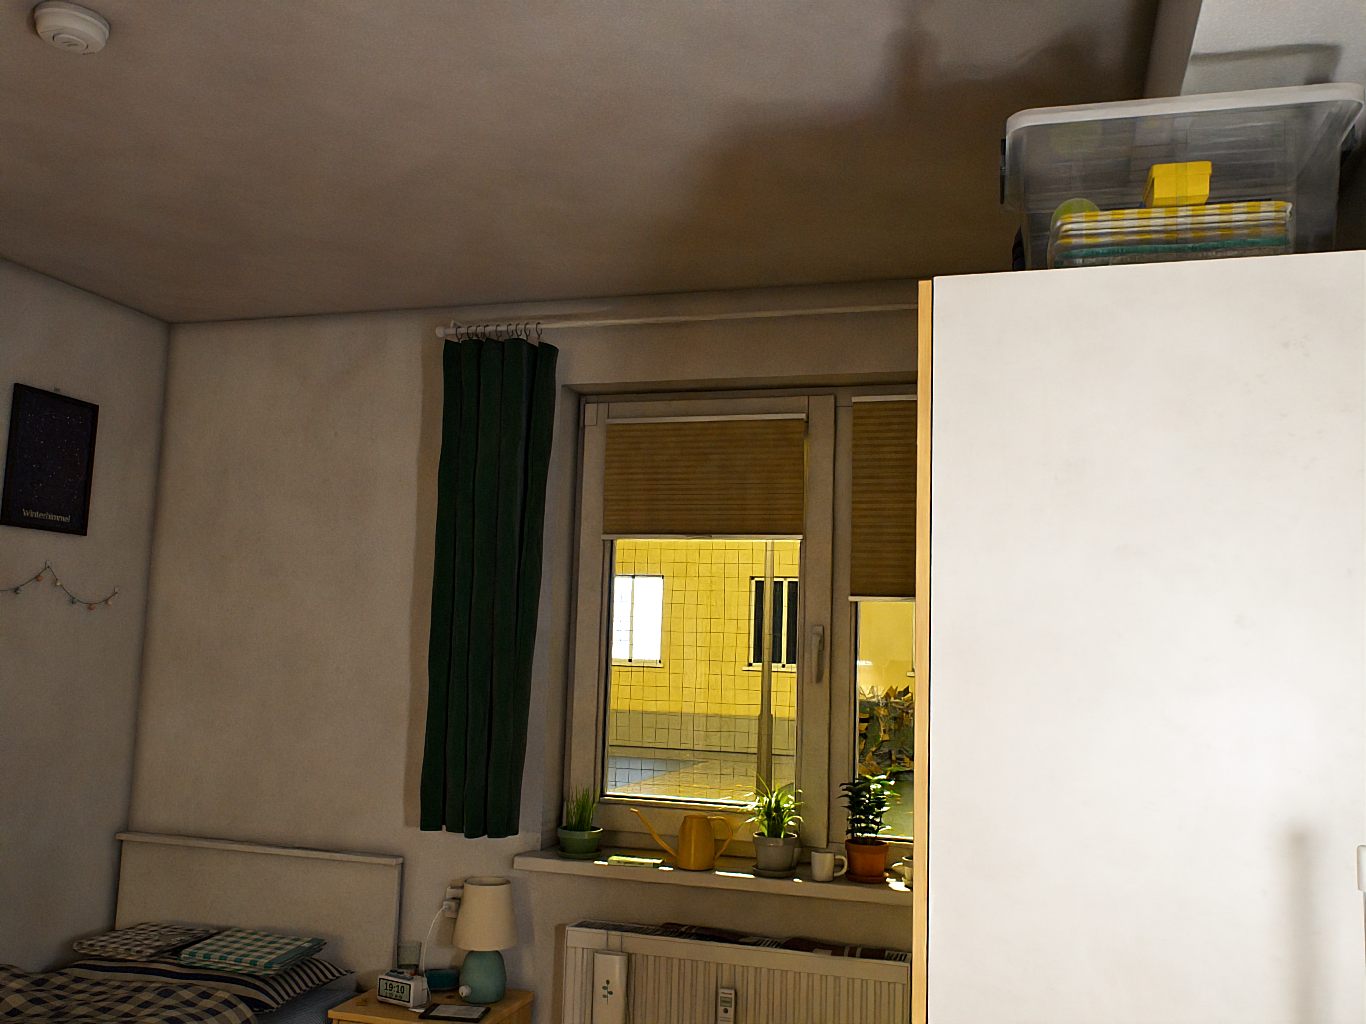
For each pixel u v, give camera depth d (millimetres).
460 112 2284
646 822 3155
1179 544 1280
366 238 3012
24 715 3336
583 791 3265
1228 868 1229
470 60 2080
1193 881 1237
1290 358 1270
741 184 2588
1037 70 2050
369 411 3639
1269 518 1257
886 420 3282
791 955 2936
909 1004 2840
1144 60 2005
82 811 3536
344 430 3657
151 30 2013
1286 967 1202
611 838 3393
